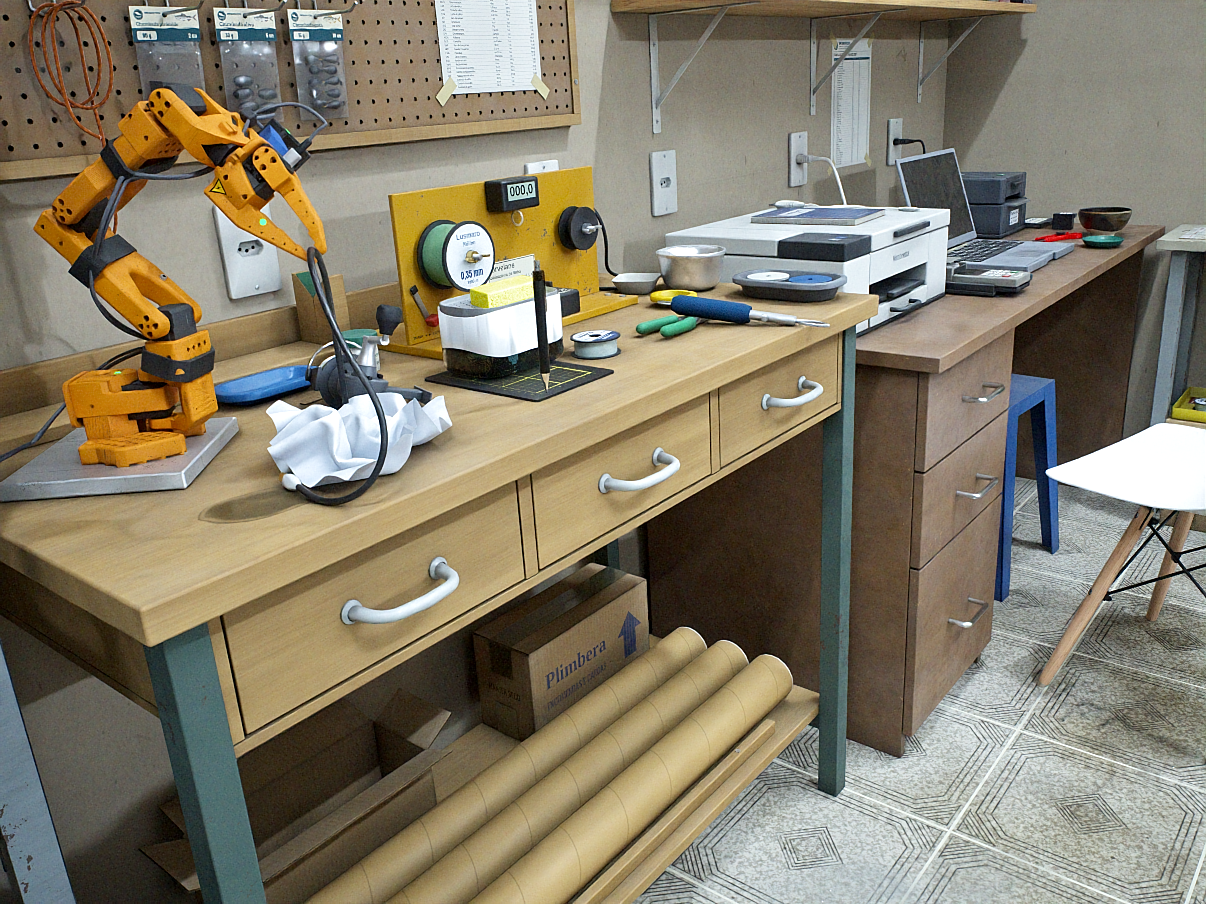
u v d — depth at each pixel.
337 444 0.865
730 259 1.728
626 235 1.885
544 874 1.265
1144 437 2.030
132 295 0.858
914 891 1.519
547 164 1.676
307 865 1.285
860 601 1.770
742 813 1.704
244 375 1.180
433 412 0.961
